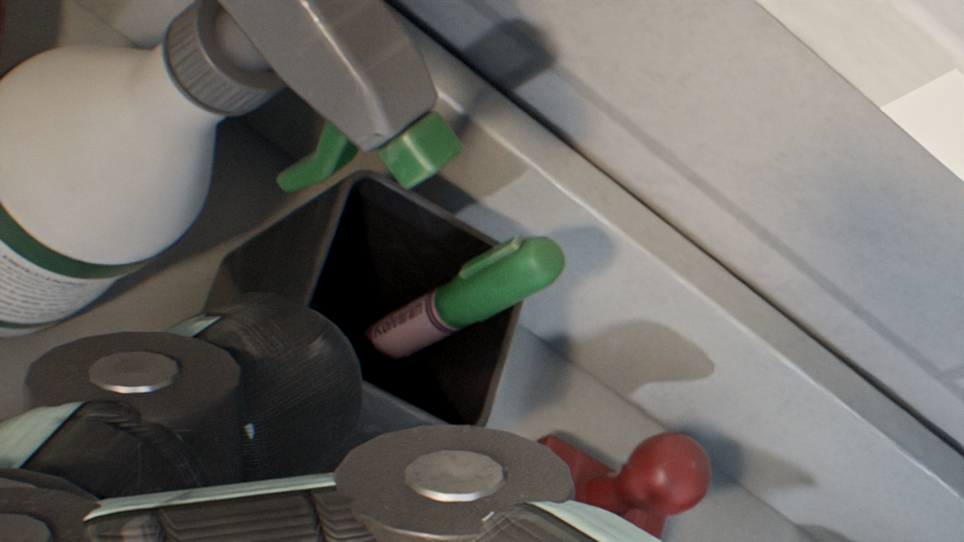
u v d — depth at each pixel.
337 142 0.620
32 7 0.788
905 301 0.851
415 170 0.609
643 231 0.834
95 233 0.672
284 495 0.213
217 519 0.207
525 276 0.736
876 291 0.851
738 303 0.856
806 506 0.951
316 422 0.280
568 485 0.221
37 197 0.664
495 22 0.782
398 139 0.606
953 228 0.807
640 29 0.765
